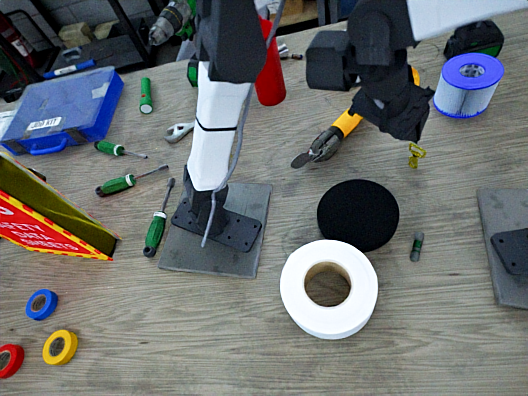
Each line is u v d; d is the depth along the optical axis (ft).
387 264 1.847
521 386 1.436
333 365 1.657
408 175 2.101
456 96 2.108
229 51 1.157
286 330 1.802
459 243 1.807
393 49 1.093
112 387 1.877
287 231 2.112
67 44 8.840
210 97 1.348
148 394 1.808
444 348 1.576
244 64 1.218
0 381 2.073
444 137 2.179
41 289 2.287
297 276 1.762
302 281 1.742
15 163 1.644
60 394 1.932
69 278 2.353
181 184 2.548
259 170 2.427
